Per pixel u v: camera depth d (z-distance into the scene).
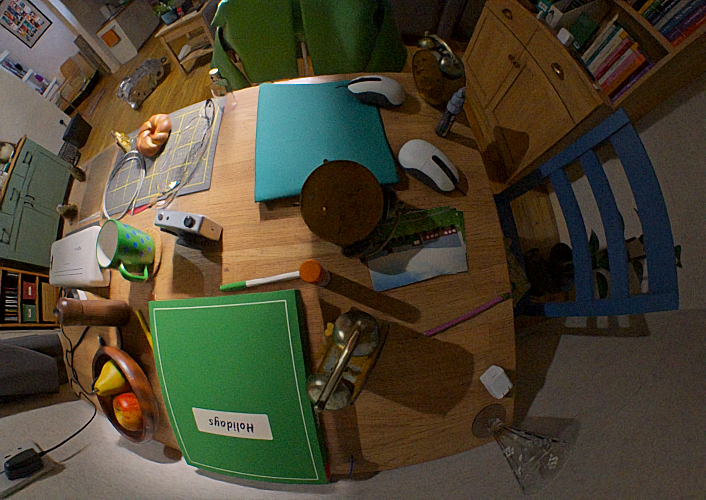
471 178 0.370
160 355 0.266
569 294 1.039
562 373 0.446
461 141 0.384
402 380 0.309
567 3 0.317
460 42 1.448
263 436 0.250
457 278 0.338
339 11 0.429
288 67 0.605
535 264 0.947
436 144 0.381
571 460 0.150
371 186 0.295
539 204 1.157
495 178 1.180
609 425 0.157
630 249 0.585
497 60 0.920
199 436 0.243
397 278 0.334
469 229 0.352
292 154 0.359
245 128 0.387
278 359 0.272
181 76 1.376
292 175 0.346
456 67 0.282
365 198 0.295
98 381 0.191
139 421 0.218
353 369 0.210
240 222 0.352
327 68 0.627
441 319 0.326
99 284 0.291
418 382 0.309
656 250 0.182
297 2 0.400
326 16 0.447
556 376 0.447
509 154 1.073
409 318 0.327
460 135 0.387
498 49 0.869
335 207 0.294
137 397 0.224
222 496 0.196
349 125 0.383
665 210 0.151
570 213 0.425
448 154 0.378
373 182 0.295
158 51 1.541
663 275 0.160
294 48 0.537
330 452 0.285
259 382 0.266
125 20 1.014
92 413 0.248
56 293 0.957
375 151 0.368
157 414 0.251
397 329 0.324
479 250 0.346
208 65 1.384
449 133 0.387
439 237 0.346
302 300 0.331
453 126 0.391
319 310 0.328
